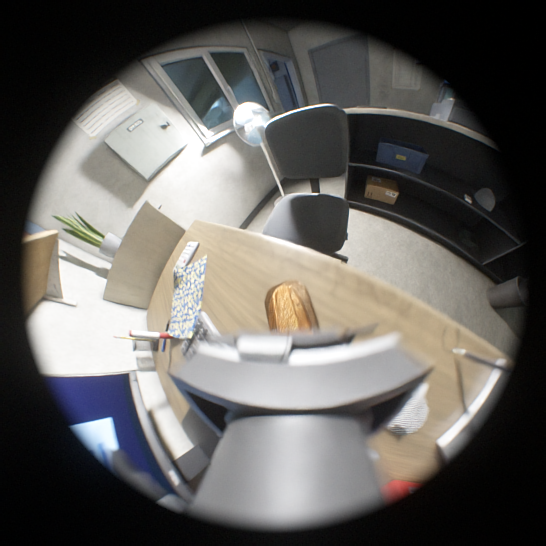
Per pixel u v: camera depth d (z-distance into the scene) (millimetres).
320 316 150
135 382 100
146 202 304
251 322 184
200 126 440
